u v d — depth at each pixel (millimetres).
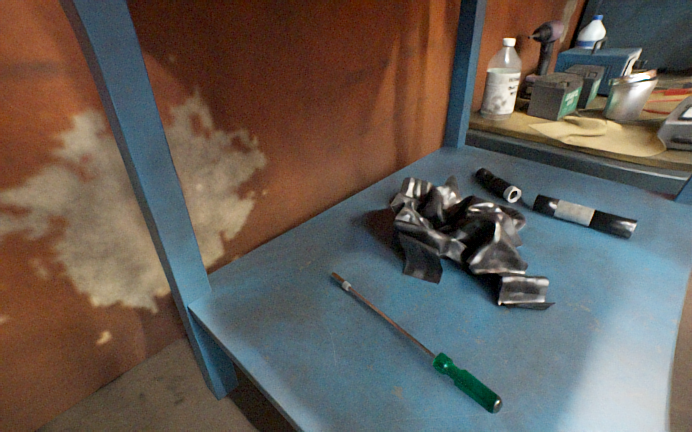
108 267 499
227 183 592
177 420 507
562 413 306
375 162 876
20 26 367
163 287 572
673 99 1130
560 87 987
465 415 308
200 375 568
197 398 535
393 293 435
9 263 420
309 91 651
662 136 809
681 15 1497
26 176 402
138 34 432
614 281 440
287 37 582
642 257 477
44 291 453
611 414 307
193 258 415
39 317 460
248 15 523
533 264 473
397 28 768
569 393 321
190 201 555
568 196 622
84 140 428
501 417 305
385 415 311
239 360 363
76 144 424
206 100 520
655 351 358
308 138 688
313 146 704
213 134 545
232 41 519
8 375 464
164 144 349
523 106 1134
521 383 331
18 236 416
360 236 540
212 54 504
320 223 575
